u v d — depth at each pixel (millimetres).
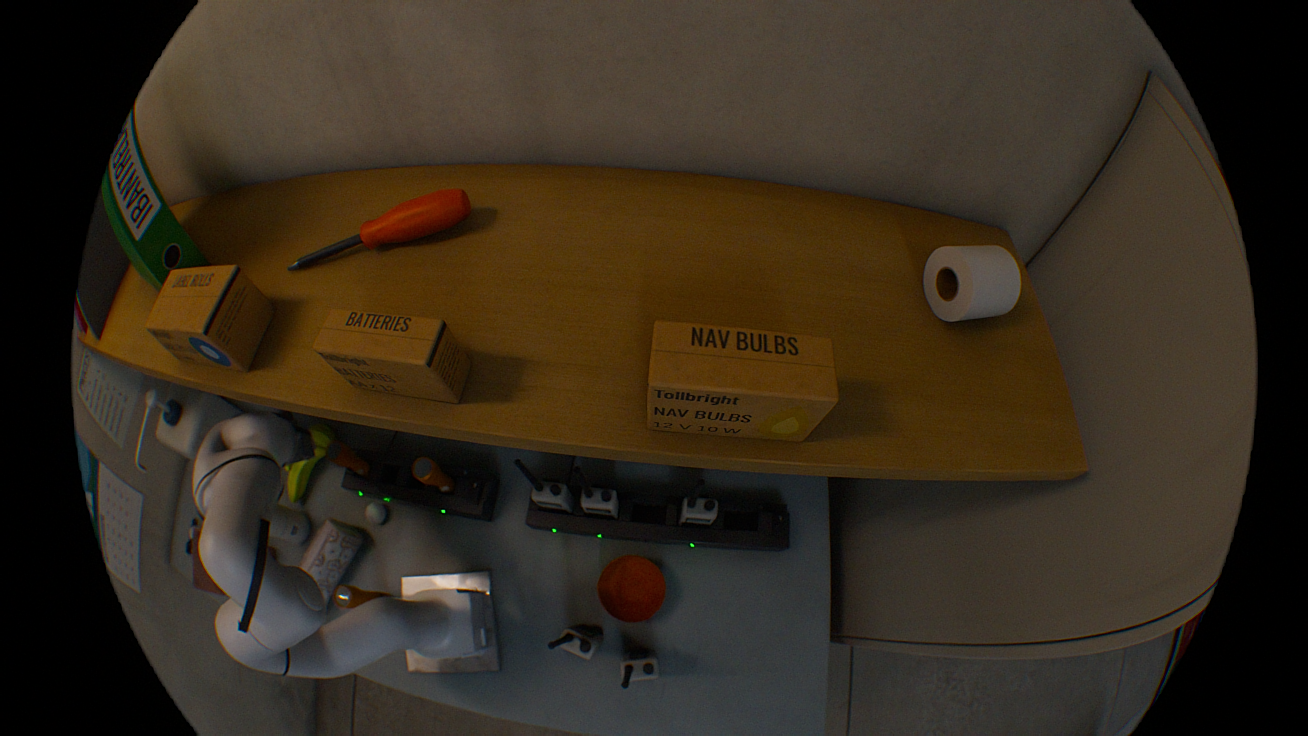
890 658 1461
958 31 245
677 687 706
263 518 346
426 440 907
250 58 259
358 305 320
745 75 317
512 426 280
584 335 314
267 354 295
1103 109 246
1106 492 293
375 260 343
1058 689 1288
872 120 335
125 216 183
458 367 277
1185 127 142
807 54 294
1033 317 347
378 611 493
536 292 331
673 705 689
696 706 689
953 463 278
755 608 780
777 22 274
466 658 697
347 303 321
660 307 328
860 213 392
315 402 279
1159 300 240
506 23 284
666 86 333
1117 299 298
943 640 503
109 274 295
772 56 300
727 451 278
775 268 352
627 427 283
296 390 282
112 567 324
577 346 310
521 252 349
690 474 903
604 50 307
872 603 735
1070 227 362
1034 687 1322
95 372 413
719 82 326
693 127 366
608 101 349
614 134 378
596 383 297
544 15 280
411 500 782
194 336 235
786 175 401
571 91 341
